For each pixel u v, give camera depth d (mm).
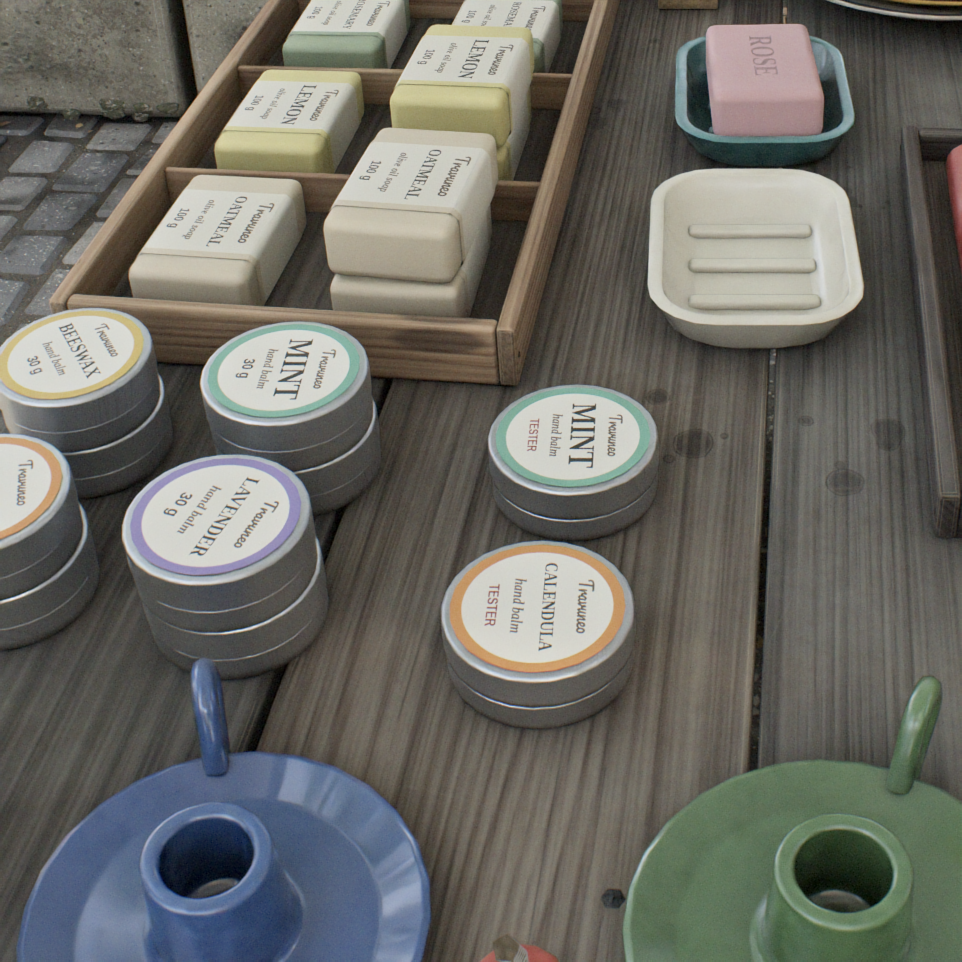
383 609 513
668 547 536
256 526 480
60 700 477
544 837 429
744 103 758
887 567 521
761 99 757
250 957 377
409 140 678
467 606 479
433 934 402
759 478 566
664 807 438
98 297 630
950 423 555
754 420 596
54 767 453
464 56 751
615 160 780
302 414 531
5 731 465
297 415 530
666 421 597
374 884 407
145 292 646
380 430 597
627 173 768
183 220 675
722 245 693
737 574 522
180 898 368
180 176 731
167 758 456
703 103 809
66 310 630
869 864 385
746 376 621
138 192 705
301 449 535
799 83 764
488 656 461
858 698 471
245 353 562
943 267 672
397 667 489
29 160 2371
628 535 542
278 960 384
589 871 419
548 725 463
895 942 366
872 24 912
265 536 476
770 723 463
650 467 542
